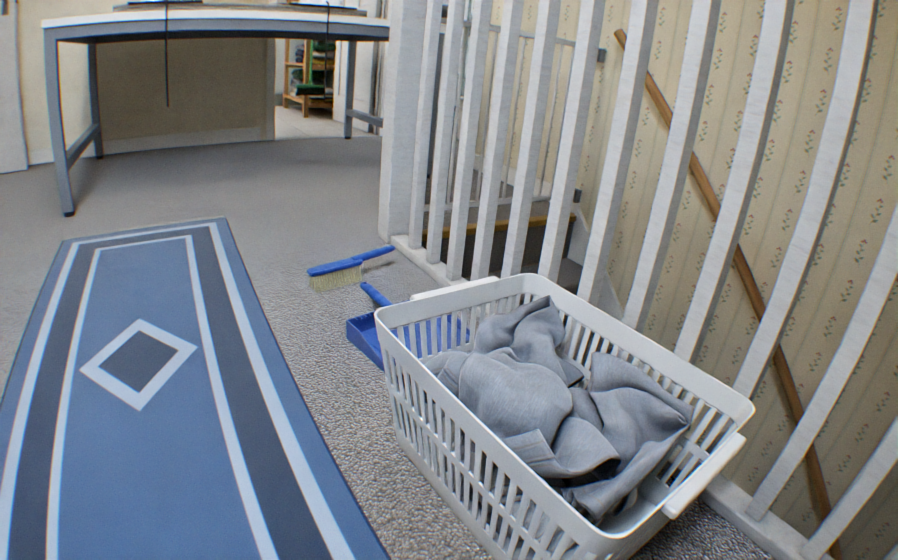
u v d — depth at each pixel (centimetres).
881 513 110.4
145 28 142.1
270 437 74.0
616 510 63.5
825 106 116.4
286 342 100.5
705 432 170.8
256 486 64.3
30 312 92.9
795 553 56.4
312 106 420.4
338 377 92.2
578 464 51.2
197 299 110.3
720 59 142.6
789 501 140.5
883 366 111.4
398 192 152.2
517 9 93.5
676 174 68.9
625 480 51.5
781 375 134.5
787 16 49.8
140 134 255.6
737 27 134.3
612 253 200.4
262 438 73.4
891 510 107.5
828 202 50.4
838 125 47.0
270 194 195.6
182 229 149.8
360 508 64.1
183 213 165.5
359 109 364.8
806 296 131.8
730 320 157.1
